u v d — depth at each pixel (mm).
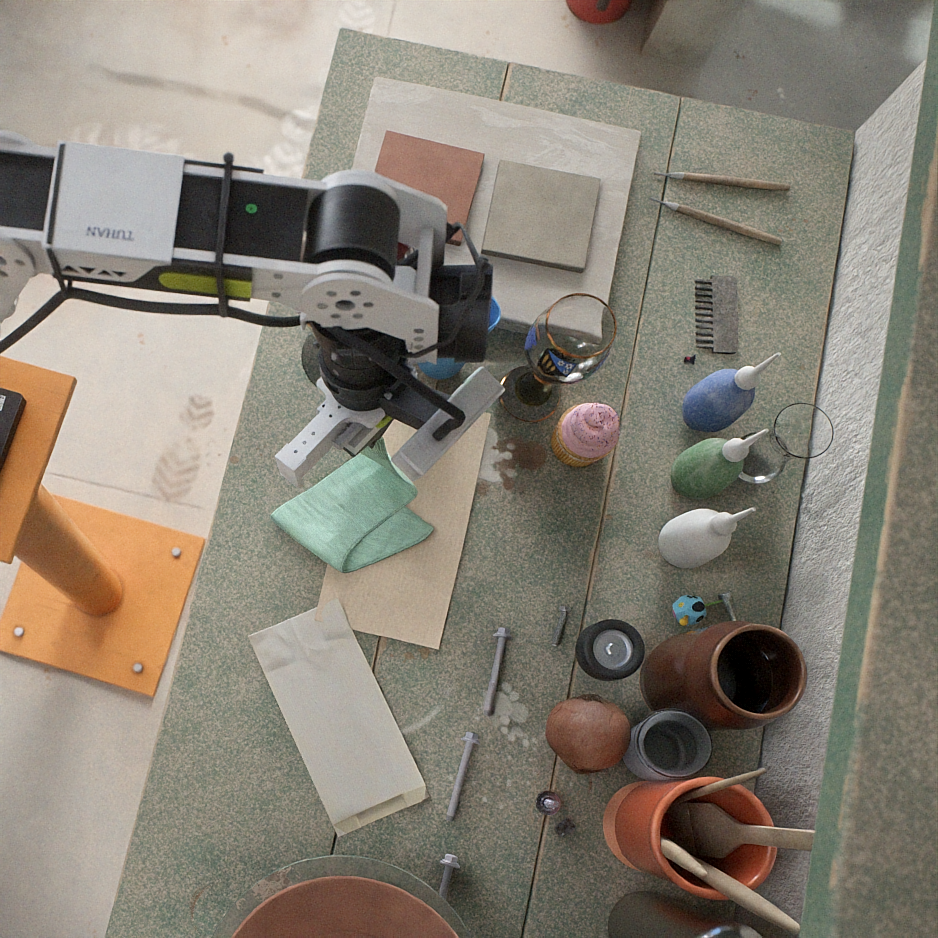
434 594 822
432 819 795
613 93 907
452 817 787
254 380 860
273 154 1890
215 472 1781
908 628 416
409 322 494
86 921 1647
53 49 1931
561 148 878
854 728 412
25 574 1737
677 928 667
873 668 413
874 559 427
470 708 810
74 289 491
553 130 881
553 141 879
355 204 462
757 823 682
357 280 457
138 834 793
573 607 824
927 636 416
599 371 860
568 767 801
